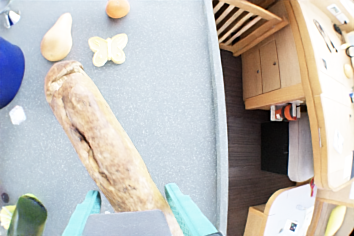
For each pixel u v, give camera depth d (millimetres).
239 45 1346
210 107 405
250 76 1371
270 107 1350
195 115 394
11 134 284
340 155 775
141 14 387
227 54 1519
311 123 827
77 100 154
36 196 286
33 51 313
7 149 277
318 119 776
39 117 309
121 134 168
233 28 1131
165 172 366
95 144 150
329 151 732
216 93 398
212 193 387
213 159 395
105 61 353
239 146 1455
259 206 1404
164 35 396
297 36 854
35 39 315
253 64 1336
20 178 279
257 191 1468
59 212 296
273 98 1102
